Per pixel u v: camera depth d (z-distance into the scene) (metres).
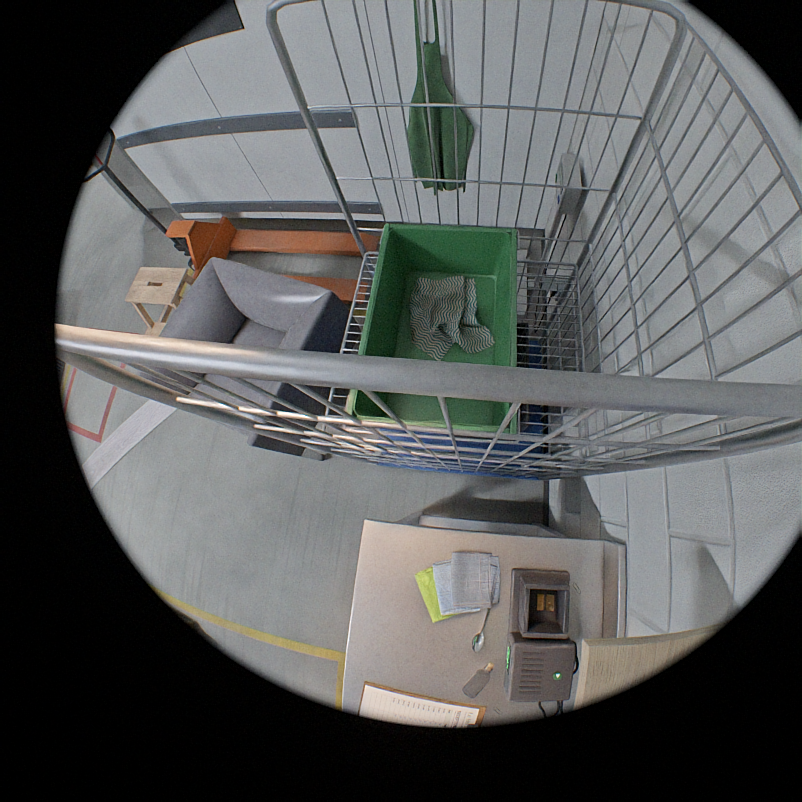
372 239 2.397
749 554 0.407
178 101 1.577
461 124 1.662
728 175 0.532
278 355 0.225
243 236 2.425
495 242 1.055
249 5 1.161
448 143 1.737
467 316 1.089
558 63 1.360
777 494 0.383
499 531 1.506
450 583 0.838
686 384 0.210
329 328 1.495
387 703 0.717
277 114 1.656
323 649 1.449
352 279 2.233
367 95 1.570
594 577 0.847
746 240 0.491
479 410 0.993
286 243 2.379
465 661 0.771
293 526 1.701
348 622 1.508
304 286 1.463
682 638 0.363
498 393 0.214
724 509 0.485
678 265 0.694
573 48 1.294
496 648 0.783
